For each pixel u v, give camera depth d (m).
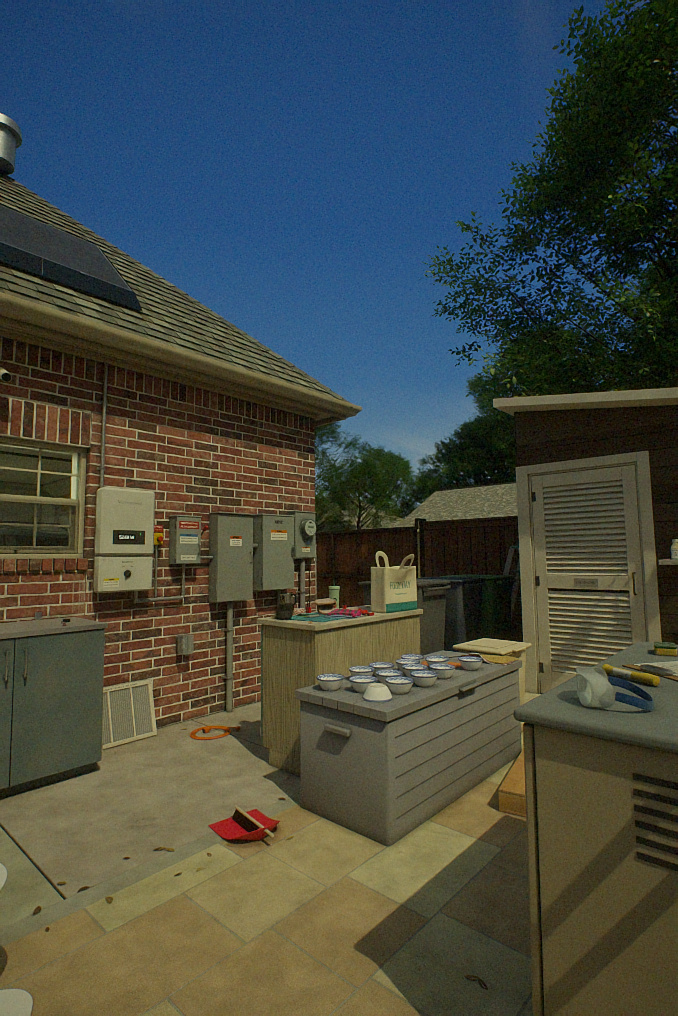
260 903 1.924
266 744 3.266
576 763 1.093
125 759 3.338
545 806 1.129
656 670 1.465
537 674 4.834
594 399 4.388
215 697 4.345
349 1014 1.444
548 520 4.887
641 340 6.003
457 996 1.499
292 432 5.238
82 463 3.741
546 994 1.099
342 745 2.512
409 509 48.378
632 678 1.395
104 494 3.624
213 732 3.850
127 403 3.968
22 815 2.603
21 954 1.670
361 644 3.341
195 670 4.231
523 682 3.815
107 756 3.390
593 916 1.049
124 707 3.698
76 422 3.673
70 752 3.000
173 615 4.123
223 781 3.001
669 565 4.165
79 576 3.610
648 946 0.981
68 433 3.629
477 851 2.251
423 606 4.989
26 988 1.534
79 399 3.702
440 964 1.621
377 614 3.538
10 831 2.447
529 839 1.151
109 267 4.400
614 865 1.031
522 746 3.487
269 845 2.319
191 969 1.610
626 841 1.020
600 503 4.569
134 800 2.768
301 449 5.315
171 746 3.567
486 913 1.854
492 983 1.543
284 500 5.092
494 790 2.838
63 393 3.619
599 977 1.033
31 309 3.179
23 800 2.767
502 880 2.044
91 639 3.139
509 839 2.342
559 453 4.816
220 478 4.551
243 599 4.479
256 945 1.711
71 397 3.661
